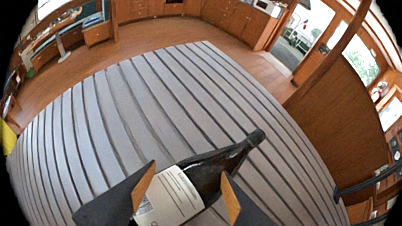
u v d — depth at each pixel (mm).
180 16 2706
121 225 51
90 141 181
